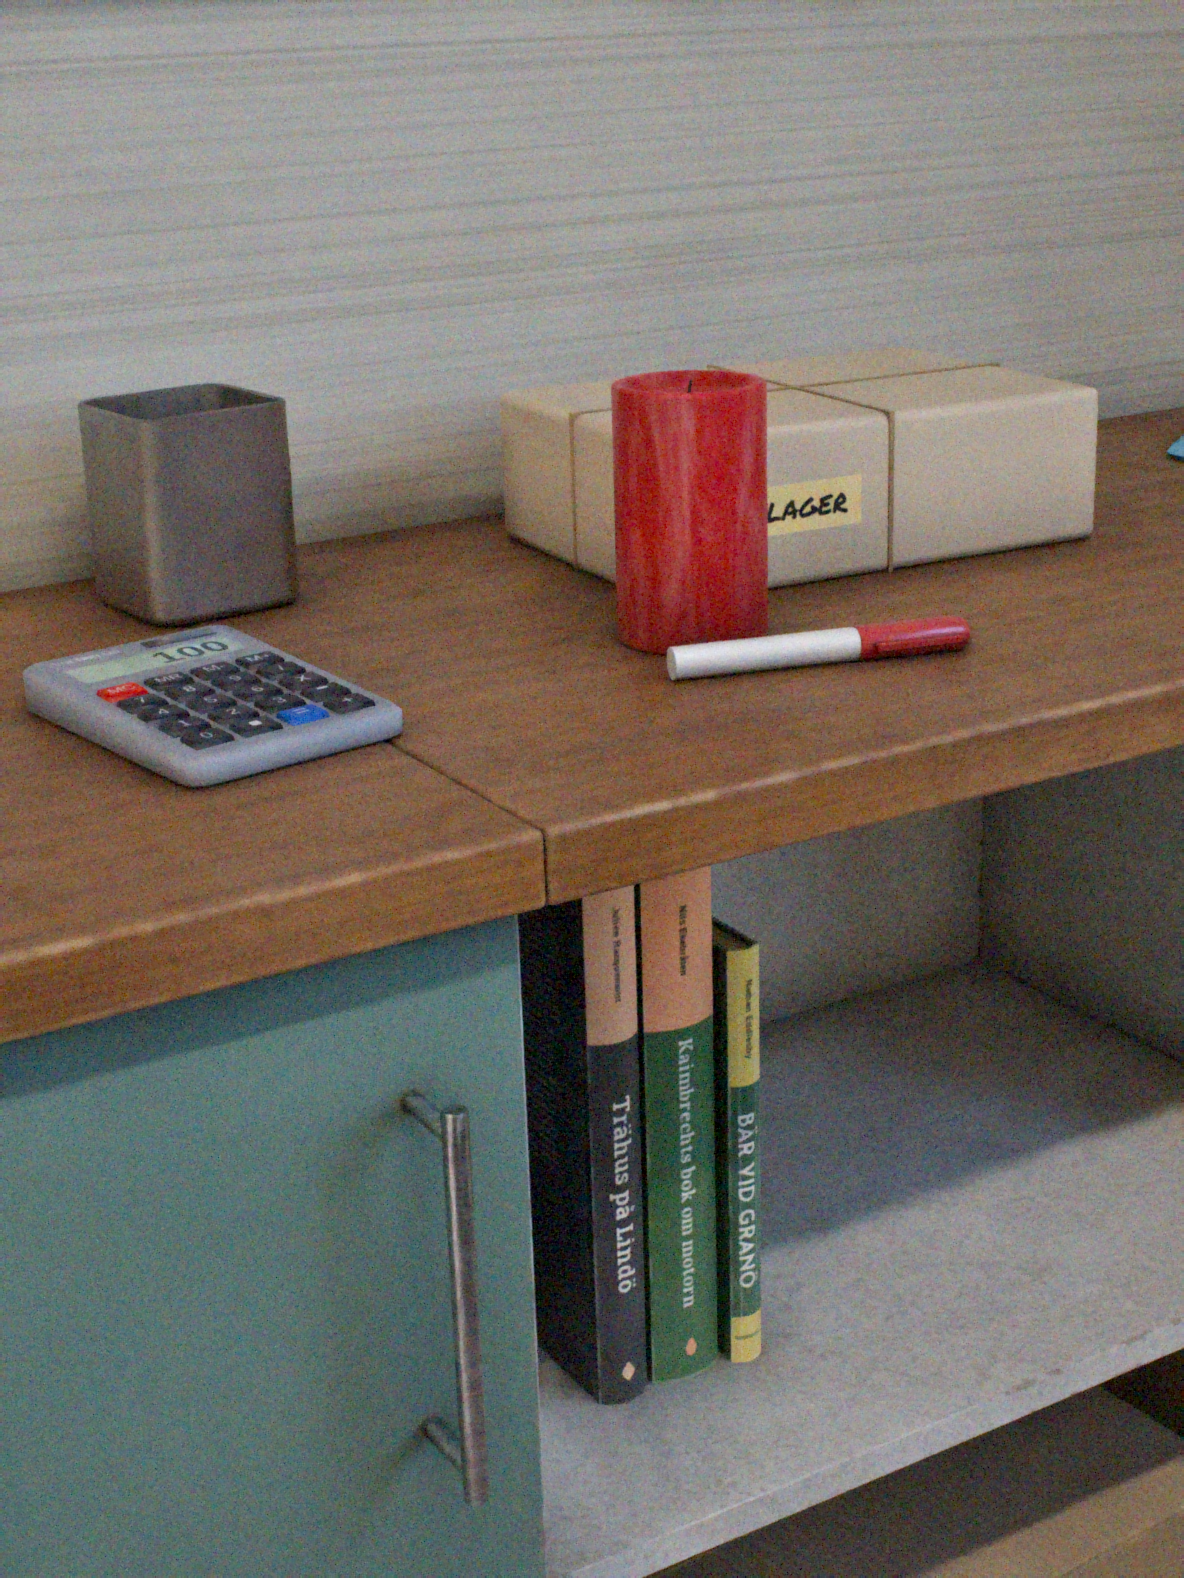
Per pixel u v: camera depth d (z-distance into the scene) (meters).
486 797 0.847
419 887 0.788
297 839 0.808
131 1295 0.796
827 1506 1.305
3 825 0.831
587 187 1.279
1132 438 1.451
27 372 1.144
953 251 1.422
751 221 1.340
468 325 1.264
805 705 0.938
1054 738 0.925
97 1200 0.779
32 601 1.142
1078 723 0.930
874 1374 1.115
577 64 1.255
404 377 1.252
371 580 1.160
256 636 1.066
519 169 1.254
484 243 1.255
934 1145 1.332
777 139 1.334
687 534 0.991
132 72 1.131
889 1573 1.248
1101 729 0.937
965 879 1.556
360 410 1.244
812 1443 1.064
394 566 1.187
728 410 0.977
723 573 0.999
